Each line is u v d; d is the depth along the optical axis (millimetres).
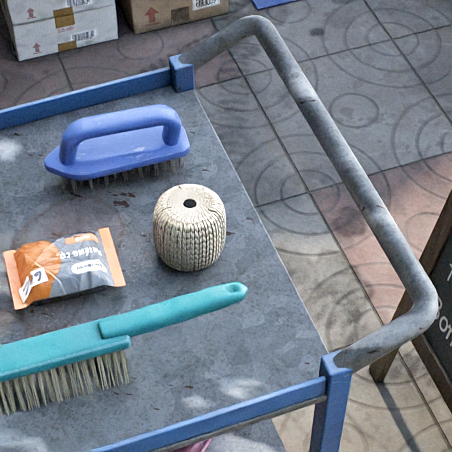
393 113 2595
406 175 2470
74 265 1126
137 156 1230
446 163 2493
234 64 2705
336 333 2202
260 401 1041
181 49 2741
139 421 1058
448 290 1847
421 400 2101
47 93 2644
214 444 1421
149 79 1333
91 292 1147
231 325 1129
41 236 1204
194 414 1063
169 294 1154
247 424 1061
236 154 2512
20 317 1136
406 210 2404
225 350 1110
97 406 1069
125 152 1234
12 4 2575
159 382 1086
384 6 2847
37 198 1239
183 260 1147
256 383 1085
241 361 1101
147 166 1269
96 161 1226
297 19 2813
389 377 2135
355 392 2114
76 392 1072
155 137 1248
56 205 1233
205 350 1110
